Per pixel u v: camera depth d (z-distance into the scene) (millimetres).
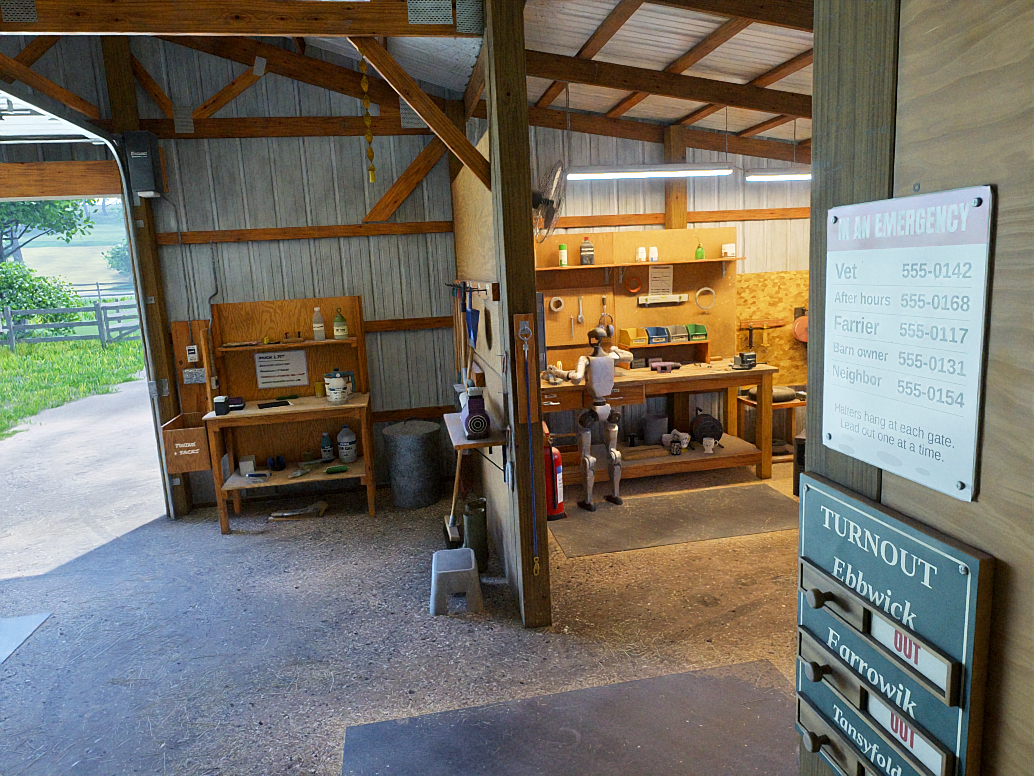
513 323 3103
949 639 628
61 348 19648
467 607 3545
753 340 6060
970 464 605
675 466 5255
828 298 785
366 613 3600
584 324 5590
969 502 613
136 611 3749
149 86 4901
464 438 3471
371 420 5415
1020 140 536
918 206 640
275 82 5086
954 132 597
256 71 5012
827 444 809
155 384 4976
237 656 3246
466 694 2866
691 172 4827
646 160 5690
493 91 2987
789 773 2332
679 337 5533
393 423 5646
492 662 3090
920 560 656
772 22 3070
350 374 4906
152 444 7700
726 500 4981
